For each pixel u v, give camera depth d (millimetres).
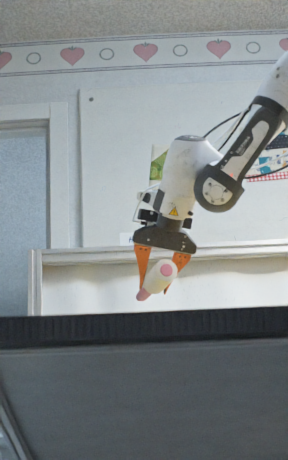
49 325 1797
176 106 3666
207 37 3809
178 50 3789
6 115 3686
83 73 3762
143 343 1826
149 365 2021
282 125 2379
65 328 1795
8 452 5960
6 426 2291
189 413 2338
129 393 2181
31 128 3711
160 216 2519
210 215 3501
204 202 2392
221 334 1794
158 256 3250
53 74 3762
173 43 3802
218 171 2373
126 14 3709
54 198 3555
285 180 3545
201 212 3506
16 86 3748
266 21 3774
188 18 3745
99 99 3685
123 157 3593
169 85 3701
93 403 2236
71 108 3706
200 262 3304
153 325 1796
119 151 3602
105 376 2071
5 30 3759
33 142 4483
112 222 3499
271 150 3588
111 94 3692
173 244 2538
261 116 2359
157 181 3552
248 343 1844
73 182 3592
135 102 3677
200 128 3630
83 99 3687
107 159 3592
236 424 2443
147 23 3763
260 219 3491
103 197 3536
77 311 3238
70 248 3262
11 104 3720
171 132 3626
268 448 2676
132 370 2044
